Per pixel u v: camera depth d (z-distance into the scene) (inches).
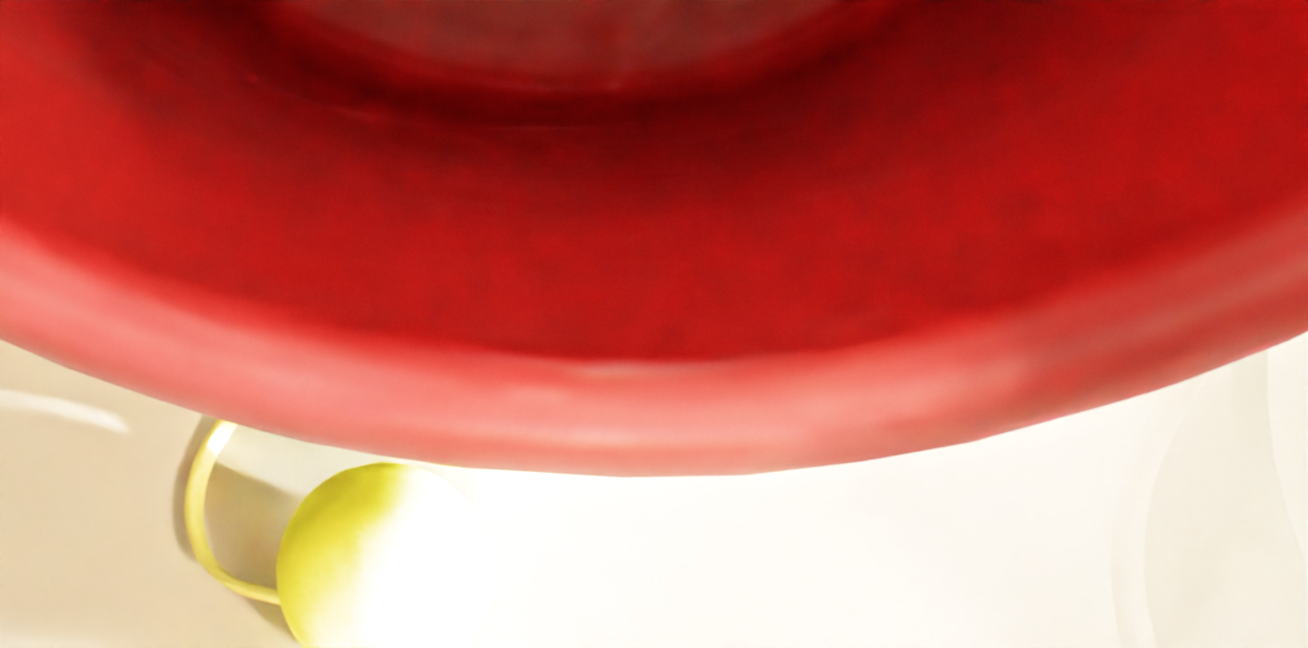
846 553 16.14
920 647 15.97
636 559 16.06
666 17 7.30
